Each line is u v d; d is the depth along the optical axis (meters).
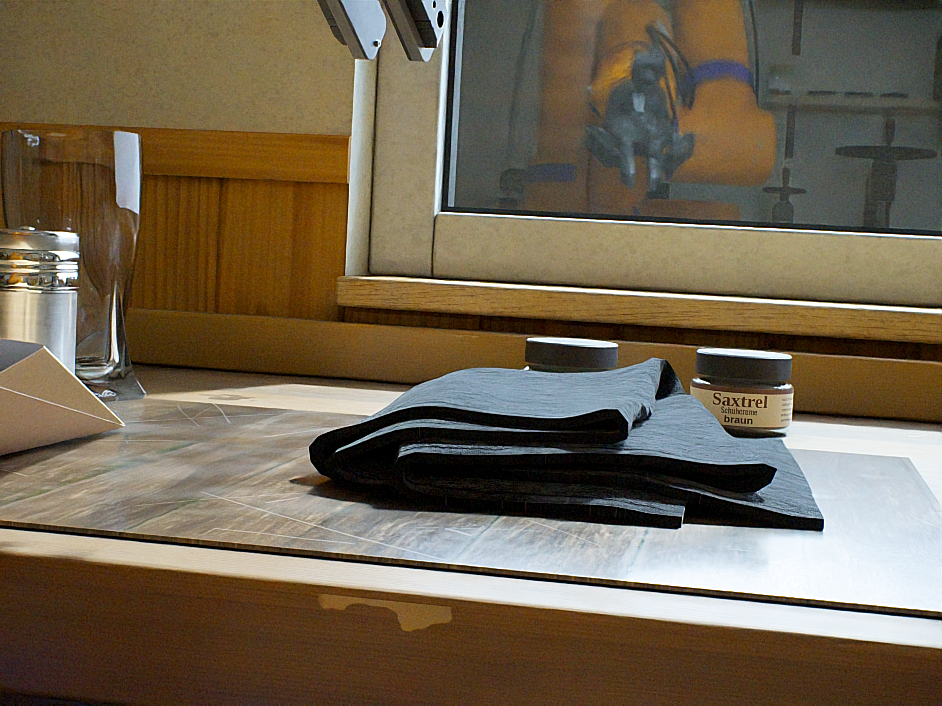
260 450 0.674
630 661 0.416
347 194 1.087
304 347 1.055
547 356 0.865
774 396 0.844
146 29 1.108
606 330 1.053
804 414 0.985
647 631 0.414
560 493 0.554
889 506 0.612
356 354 1.047
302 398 0.918
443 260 1.130
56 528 0.483
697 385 0.859
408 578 0.445
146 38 1.108
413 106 1.127
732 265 1.087
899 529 0.560
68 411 0.625
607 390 0.696
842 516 0.582
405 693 0.430
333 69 1.081
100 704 0.450
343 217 1.087
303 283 1.096
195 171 1.100
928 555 0.512
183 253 1.113
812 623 0.416
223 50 1.097
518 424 0.579
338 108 1.082
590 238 1.107
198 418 0.776
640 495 0.555
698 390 0.858
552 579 0.454
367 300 1.056
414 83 1.126
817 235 1.074
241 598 0.438
